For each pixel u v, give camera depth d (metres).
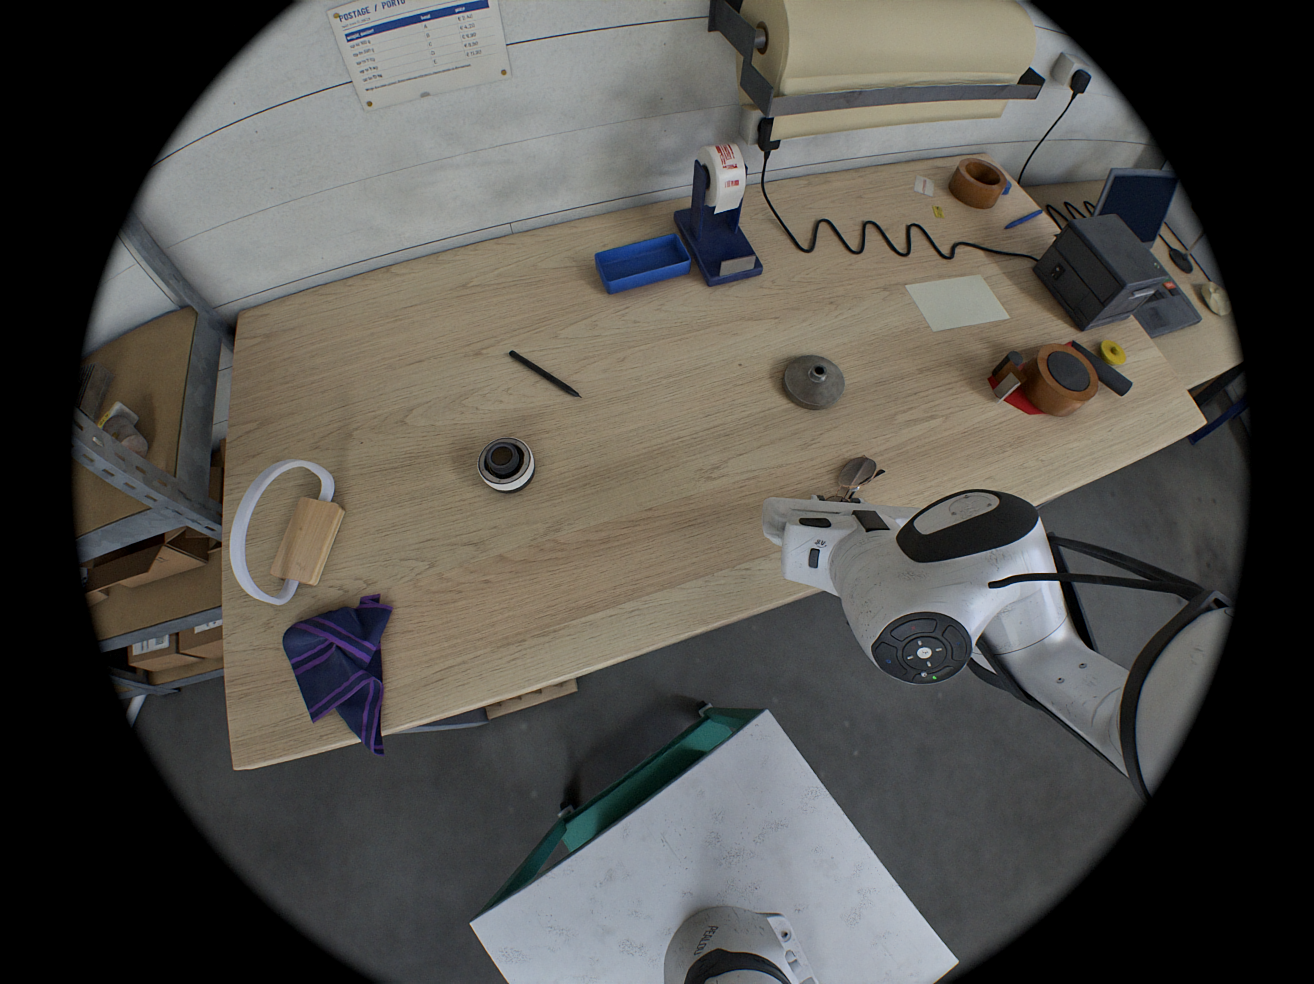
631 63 0.704
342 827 1.223
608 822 1.081
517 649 0.599
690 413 0.743
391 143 0.689
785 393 0.761
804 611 1.506
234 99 0.541
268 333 0.799
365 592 0.623
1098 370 0.754
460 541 0.655
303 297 0.833
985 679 0.425
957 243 0.909
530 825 1.252
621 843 0.589
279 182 0.671
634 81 0.729
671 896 0.564
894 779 1.309
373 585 0.627
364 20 0.533
